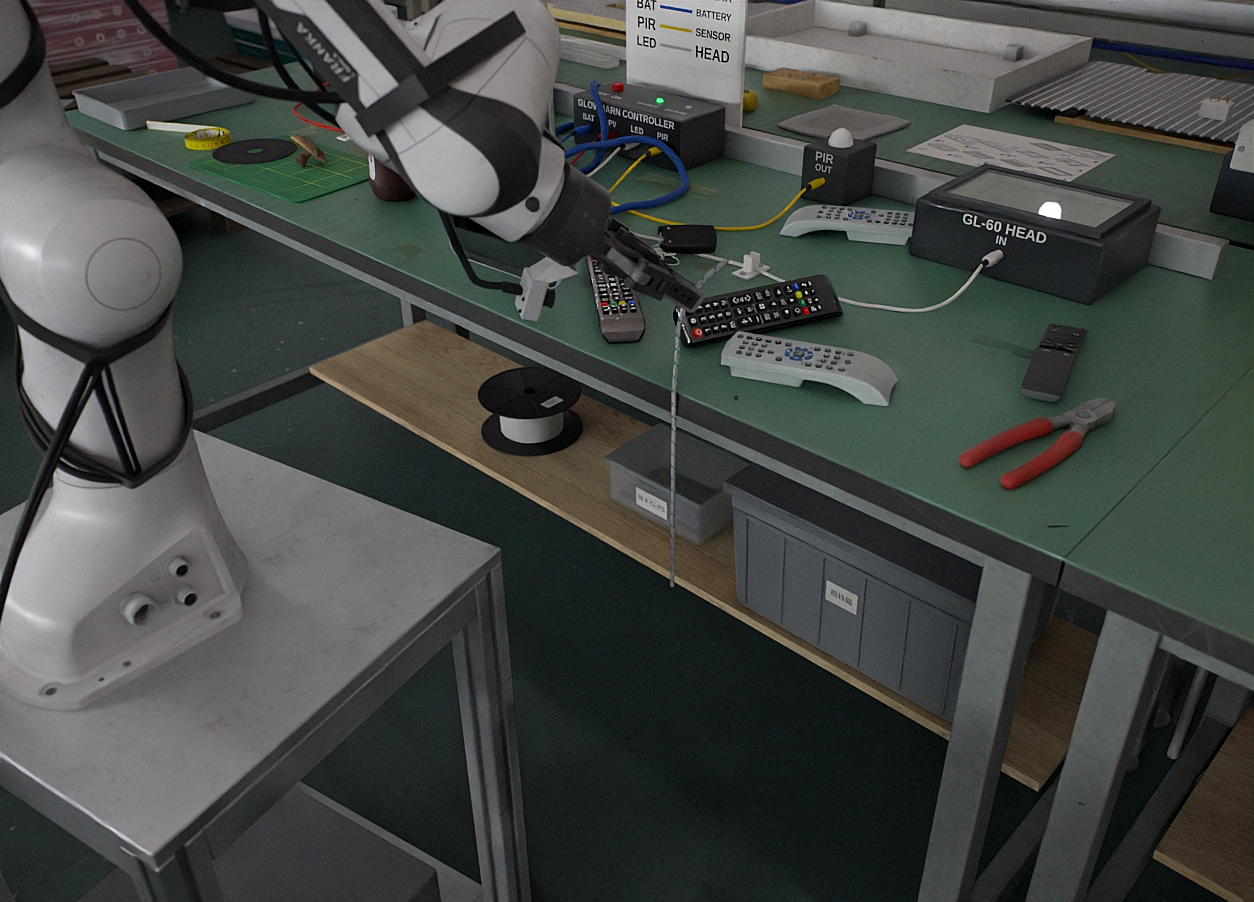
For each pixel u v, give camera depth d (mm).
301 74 2095
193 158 1673
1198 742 1470
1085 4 2985
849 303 1202
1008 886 1298
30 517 761
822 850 1537
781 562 1568
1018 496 893
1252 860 1297
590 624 1936
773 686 1802
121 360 801
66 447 834
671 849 1541
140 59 4245
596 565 2075
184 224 3621
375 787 1642
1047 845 992
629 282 914
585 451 2069
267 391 2327
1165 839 1323
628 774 1653
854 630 1529
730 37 1582
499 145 727
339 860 1238
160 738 830
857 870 1509
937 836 1089
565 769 1663
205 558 924
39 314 744
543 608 1974
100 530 871
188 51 712
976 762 1012
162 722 843
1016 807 1594
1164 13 2861
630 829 1570
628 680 1818
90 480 843
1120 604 808
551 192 881
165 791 787
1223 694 1482
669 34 1656
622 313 1148
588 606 1976
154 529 887
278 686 873
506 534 2163
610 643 1894
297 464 2391
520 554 2108
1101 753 910
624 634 1912
